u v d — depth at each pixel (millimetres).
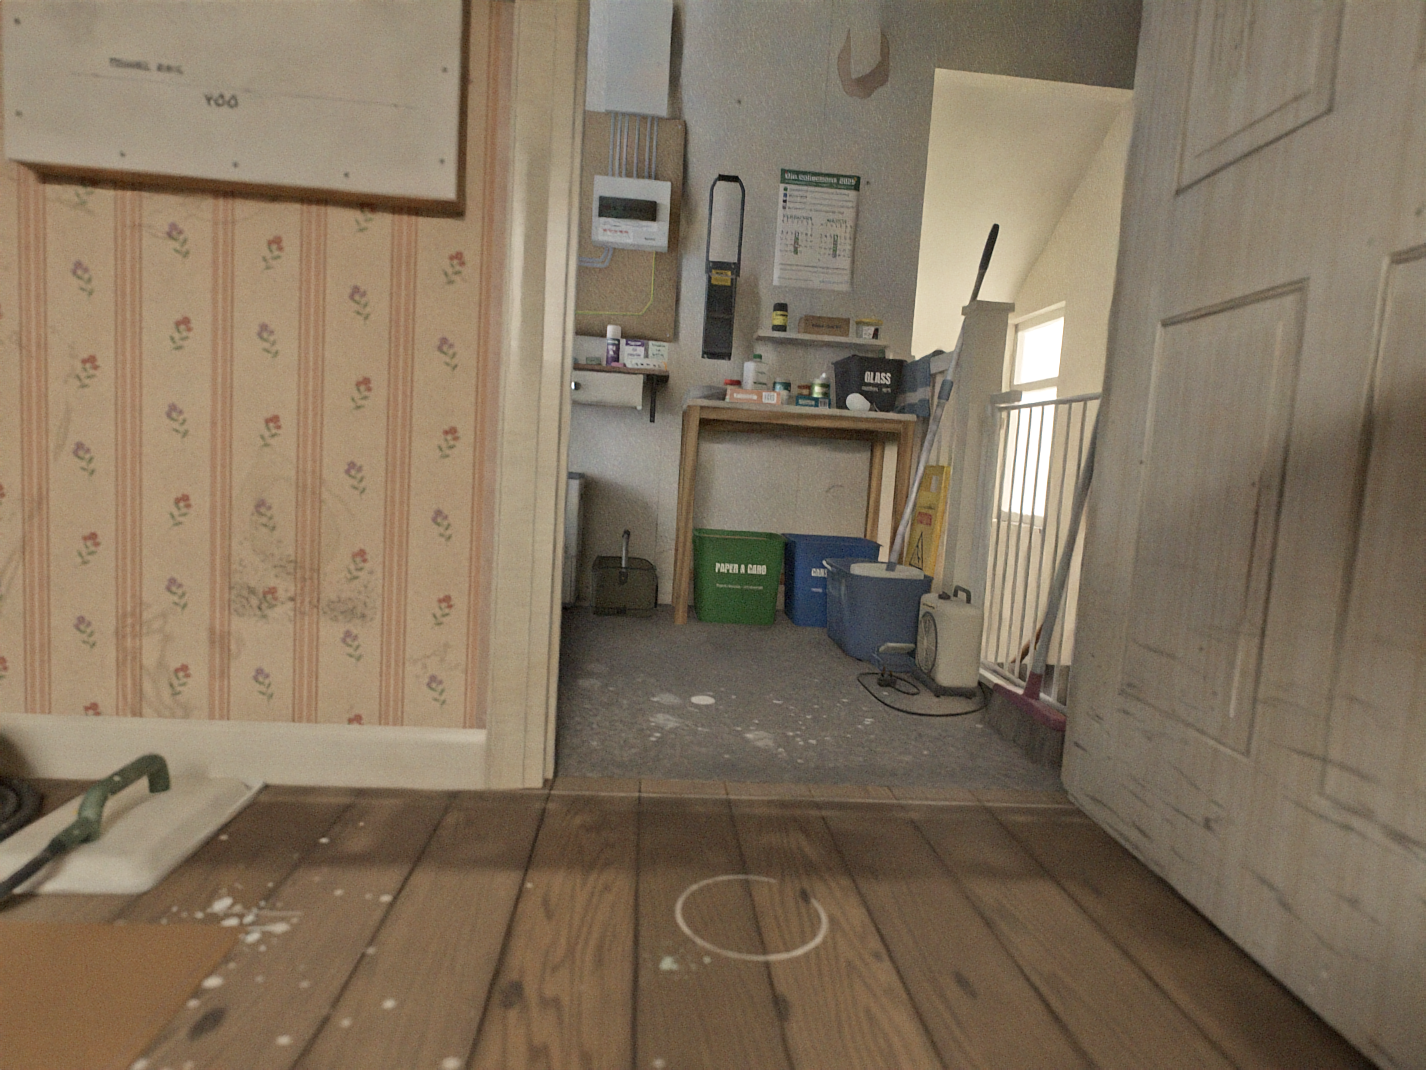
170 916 926
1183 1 1218
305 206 1228
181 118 1142
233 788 1204
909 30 3023
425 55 1160
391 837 1144
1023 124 3296
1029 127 3307
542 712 1335
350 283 1243
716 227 3034
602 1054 756
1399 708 793
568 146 1253
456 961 878
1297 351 952
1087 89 3130
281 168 1159
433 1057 739
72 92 1127
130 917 919
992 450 2243
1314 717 894
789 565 2956
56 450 1232
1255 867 968
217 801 1159
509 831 1185
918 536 2652
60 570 1249
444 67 1164
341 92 1156
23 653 1256
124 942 869
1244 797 993
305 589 1282
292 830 1145
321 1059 728
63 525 1243
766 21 2978
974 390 2326
